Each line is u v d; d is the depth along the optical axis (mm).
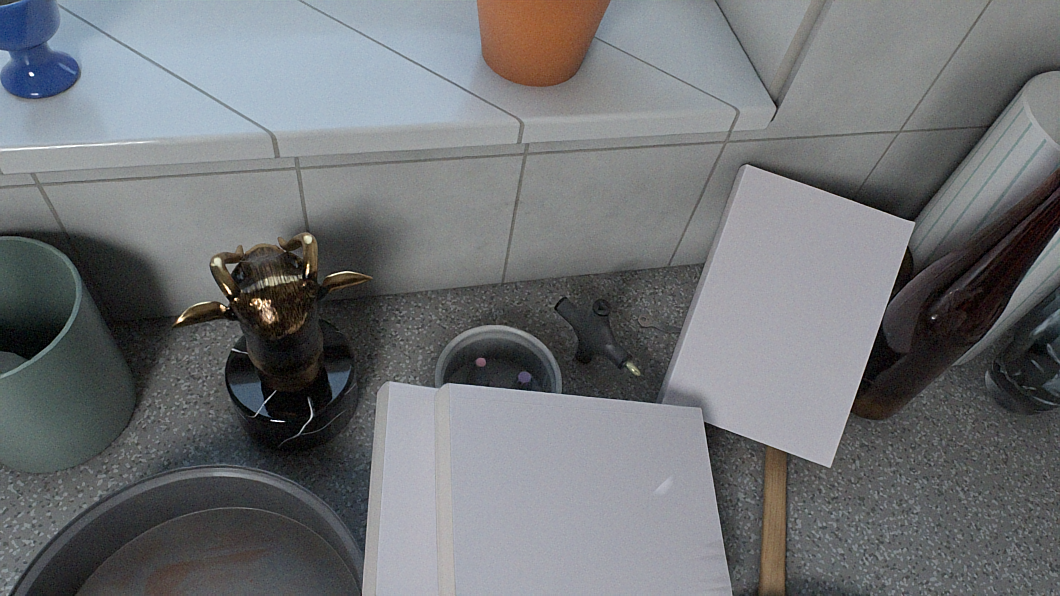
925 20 501
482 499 431
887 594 536
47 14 411
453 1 544
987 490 593
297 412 507
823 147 588
